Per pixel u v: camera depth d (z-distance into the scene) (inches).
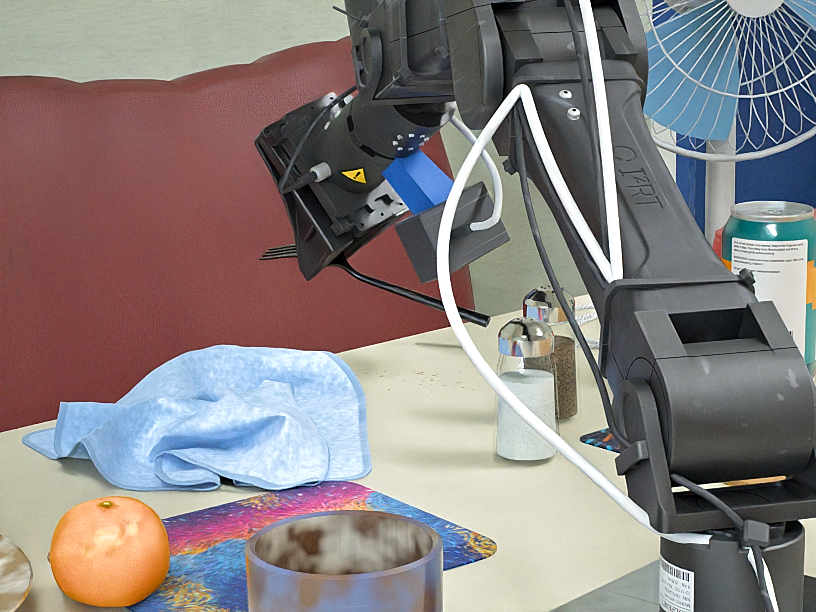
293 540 33.44
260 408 47.70
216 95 79.56
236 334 78.63
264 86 81.01
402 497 46.02
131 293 75.66
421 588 31.40
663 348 34.45
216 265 78.18
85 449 47.29
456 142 94.26
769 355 34.60
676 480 34.10
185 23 83.13
